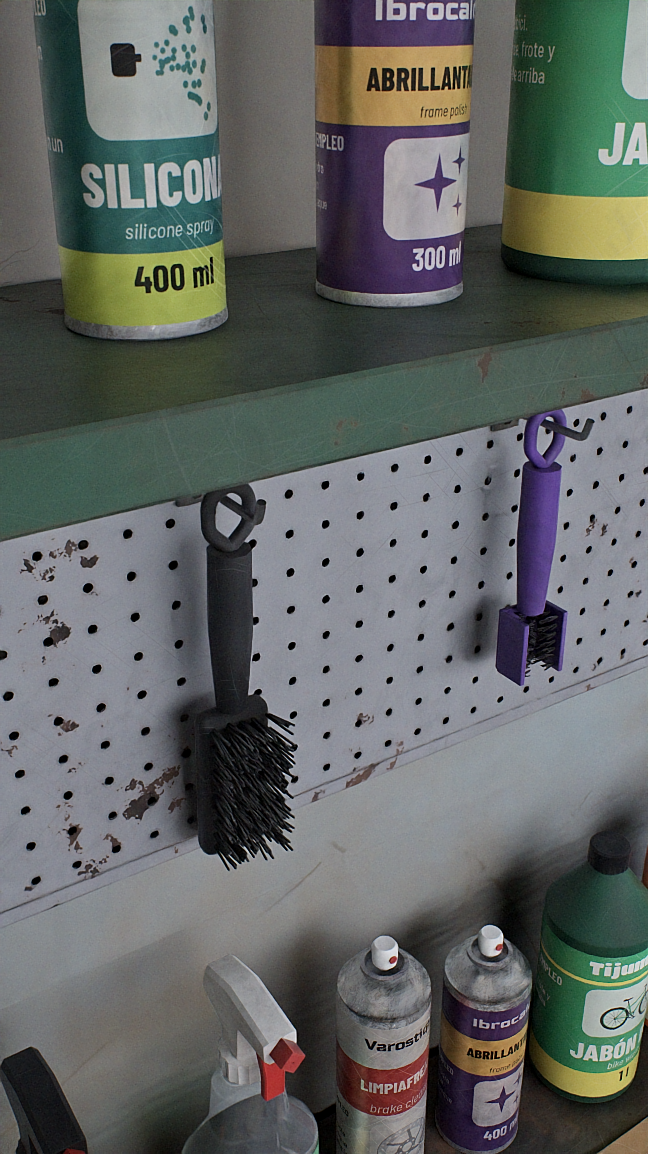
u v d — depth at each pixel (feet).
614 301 1.628
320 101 1.538
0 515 1.139
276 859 2.601
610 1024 2.907
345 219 1.564
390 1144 2.642
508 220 1.780
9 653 1.959
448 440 2.330
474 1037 2.734
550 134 1.655
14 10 1.640
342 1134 2.703
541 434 2.472
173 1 1.297
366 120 1.494
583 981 2.859
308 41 1.903
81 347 1.421
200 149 1.388
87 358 1.376
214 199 1.438
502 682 2.713
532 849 3.147
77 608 1.999
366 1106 2.594
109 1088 2.579
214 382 1.286
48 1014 2.397
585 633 2.818
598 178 1.648
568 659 2.820
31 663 1.990
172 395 1.244
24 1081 2.060
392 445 1.384
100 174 1.359
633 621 2.909
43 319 1.549
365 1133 2.635
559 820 3.166
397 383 1.353
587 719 3.060
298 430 1.300
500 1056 2.758
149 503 1.228
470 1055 2.765
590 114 1.614
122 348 1.416
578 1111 3.030
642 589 2.879
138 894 2.410
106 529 1.972
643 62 1.576
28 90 1.691
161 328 1.442
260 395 1.257
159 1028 2.596
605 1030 2.916
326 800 2.619
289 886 2.659
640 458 2.683
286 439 1.295
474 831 2.971
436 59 1.466
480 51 2.094
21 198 1.744
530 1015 3.319
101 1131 2.621
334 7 1.461
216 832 2.213
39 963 2.331
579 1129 2.981
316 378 1.298
